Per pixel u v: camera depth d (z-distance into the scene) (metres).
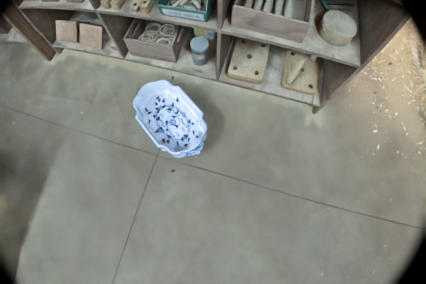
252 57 1.175
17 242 1.050
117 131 1.232
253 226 1.051
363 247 0.989
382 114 1.205
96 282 0.988
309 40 0.816
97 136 1.228
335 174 1.111
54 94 1.331
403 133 1.163
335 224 1.033
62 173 1.167
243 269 0.991
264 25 0.791
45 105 1.309
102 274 1.000
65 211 1.101
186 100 1.172
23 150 1.220
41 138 1.239
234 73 1.148
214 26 0.850
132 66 1.367
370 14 0.748
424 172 1.083
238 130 1.207
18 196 1.132
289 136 1.185
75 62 1.403
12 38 1.267
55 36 1.340
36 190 1.141
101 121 1.256
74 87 1.339
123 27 1.158
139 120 1.092
